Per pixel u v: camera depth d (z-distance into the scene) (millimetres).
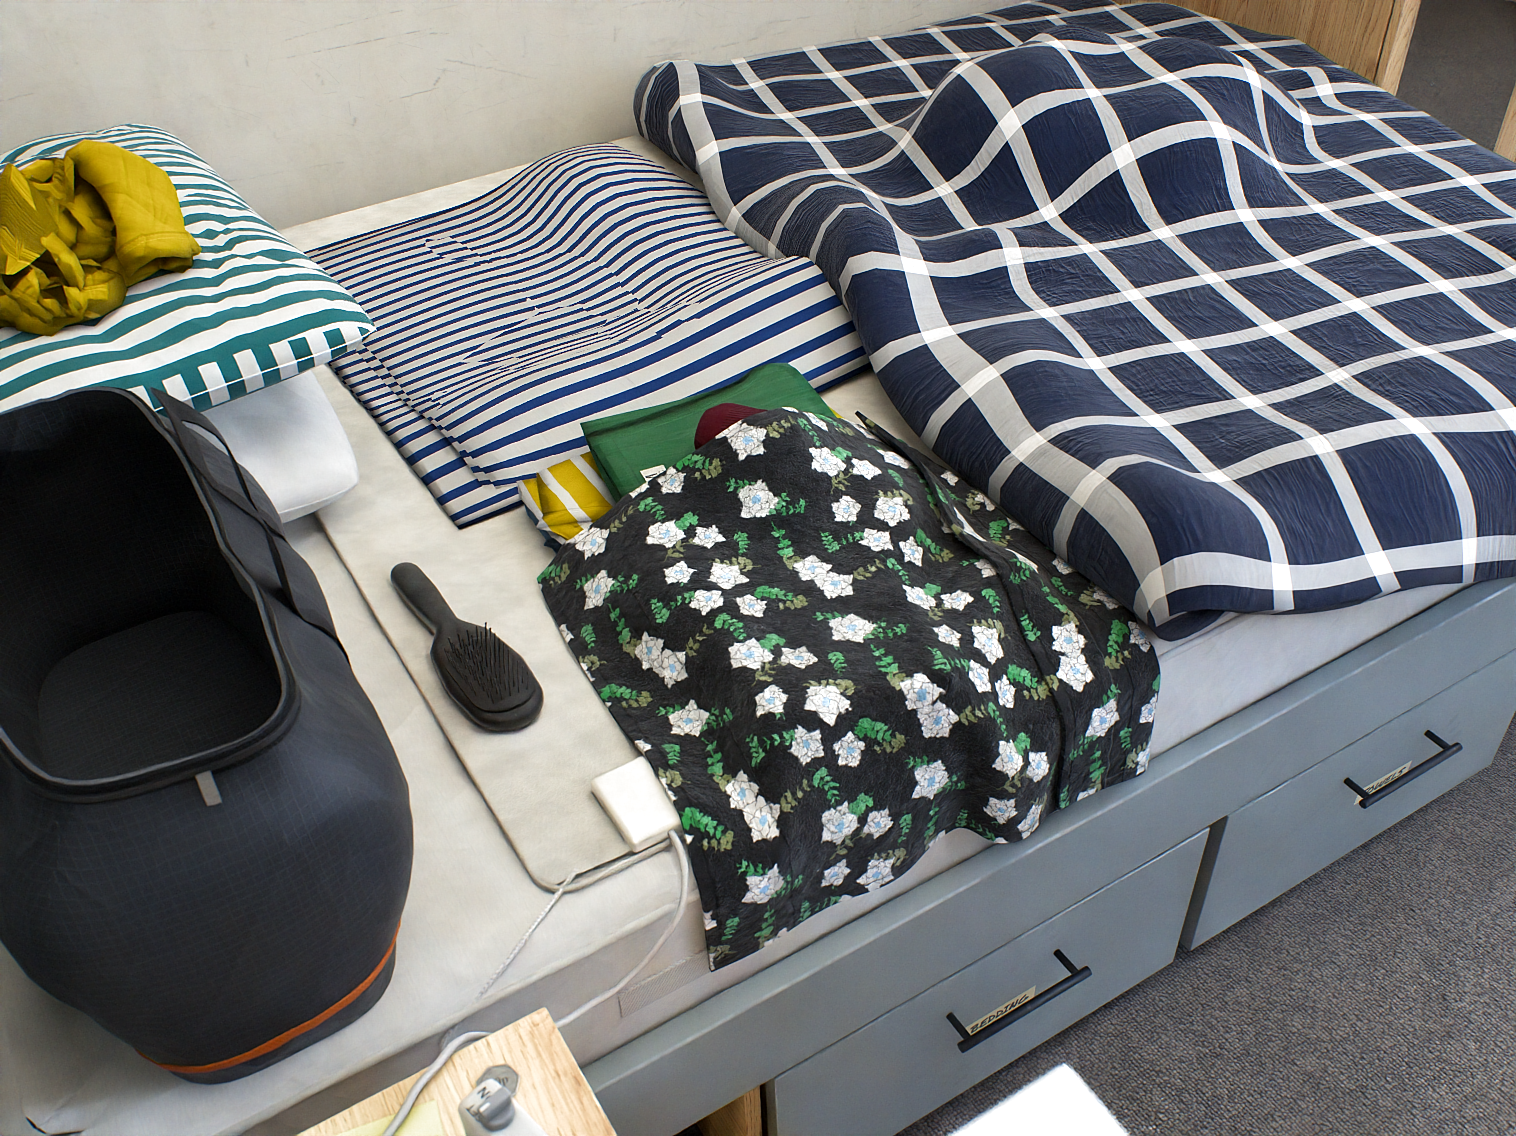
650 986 1034
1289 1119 1402
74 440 1084
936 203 1633
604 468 1269
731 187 1694
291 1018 856
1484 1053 1450
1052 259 1506
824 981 1117
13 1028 918
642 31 1985
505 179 1872
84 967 772
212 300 1201
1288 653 1299
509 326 1565
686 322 1481
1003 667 1118
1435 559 1196
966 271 1479
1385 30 1965
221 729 1113
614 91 2013
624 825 1006
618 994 1021
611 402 1397
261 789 783
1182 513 1106
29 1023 921
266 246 1280
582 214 1700
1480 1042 1460
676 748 1062
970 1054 1349
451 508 1314
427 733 1113
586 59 1964
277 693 1142
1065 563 1218
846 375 1460
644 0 1961
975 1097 1430
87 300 1160
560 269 1661
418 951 954
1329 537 1167
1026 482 1232
